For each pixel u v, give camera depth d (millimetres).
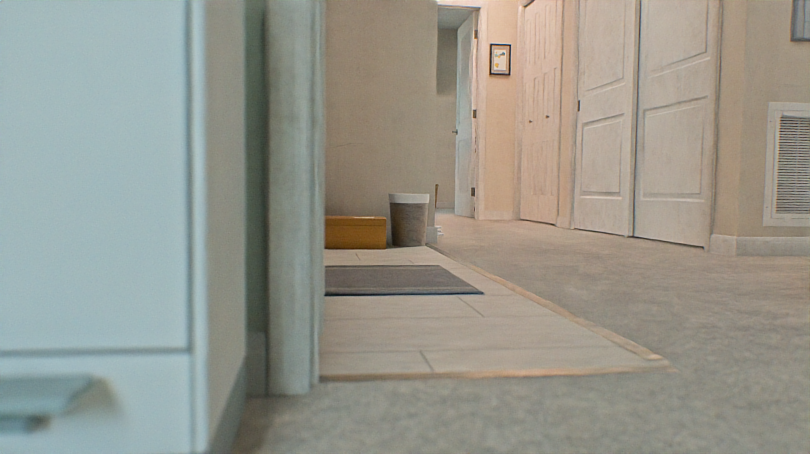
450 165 10188
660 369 1101
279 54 915
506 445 772
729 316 1587
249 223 940
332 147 3510
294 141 927
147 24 522
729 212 3130
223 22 642
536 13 5937
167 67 527
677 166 3675
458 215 7376
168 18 524
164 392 542
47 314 526
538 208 5855
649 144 3981
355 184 3540
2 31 508
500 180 6448
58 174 520
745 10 3018
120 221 529
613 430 825
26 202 518
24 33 510
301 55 925
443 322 1477
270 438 786
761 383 1034
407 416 867
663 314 1603
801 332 1415
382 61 3519
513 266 2564
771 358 1190
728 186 3138
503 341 1300
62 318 527
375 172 3551
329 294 1814
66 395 458
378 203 3564
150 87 526
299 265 943
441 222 5817
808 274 2418
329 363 1123
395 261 2691
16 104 513
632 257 2961
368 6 3491
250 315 948
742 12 3039
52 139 518
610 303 1750
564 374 1065
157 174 531
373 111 3529
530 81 6079
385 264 2582
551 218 5537
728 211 3138
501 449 760
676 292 1953
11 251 519
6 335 522
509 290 1955
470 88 6578
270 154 922
